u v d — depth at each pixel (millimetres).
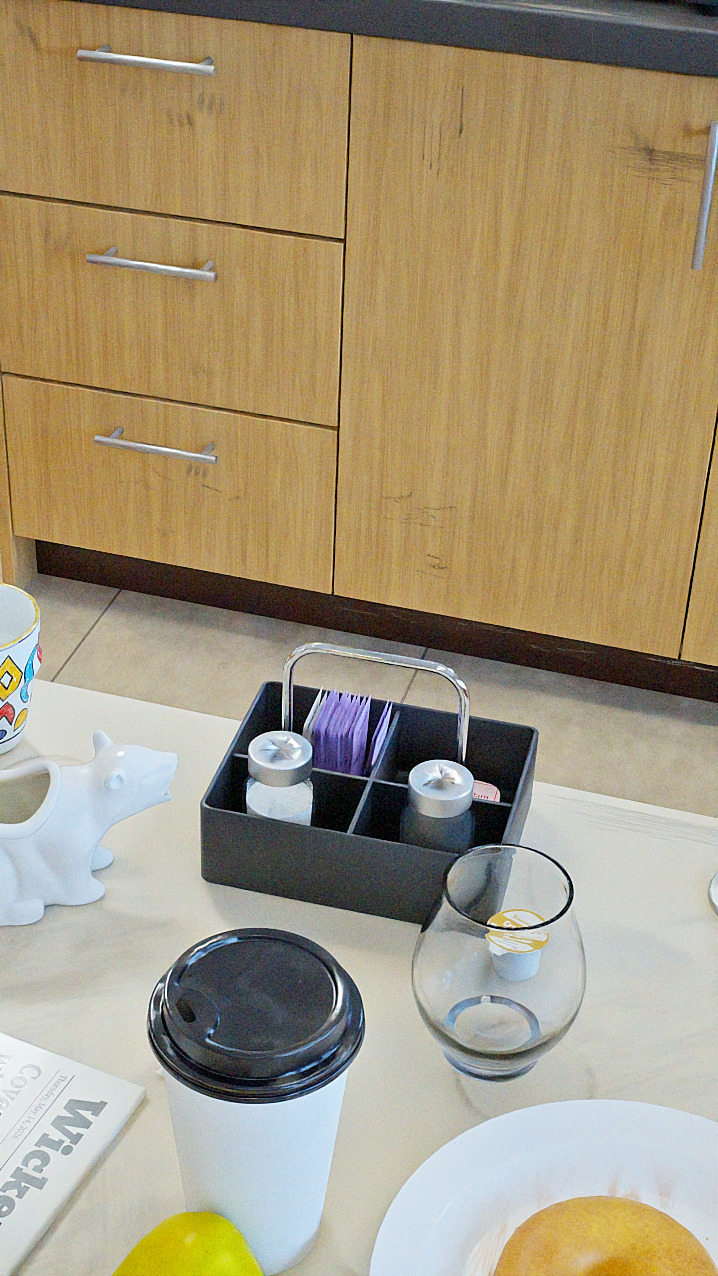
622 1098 945
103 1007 984
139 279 2362
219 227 2292
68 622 2644
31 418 2521
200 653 2591
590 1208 857
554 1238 843
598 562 2392
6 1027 970
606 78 2063
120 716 1198
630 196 2127
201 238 2307
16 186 2341
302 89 2169
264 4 2105
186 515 2533
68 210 2338
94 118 2262
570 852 1103
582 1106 910
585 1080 954
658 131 2078
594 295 2202
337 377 2357
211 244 2308
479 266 2224
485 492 2384
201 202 2281
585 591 2420
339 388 2371
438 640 2611
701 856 1104
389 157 2183
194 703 2493
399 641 2631
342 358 2341
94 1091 928
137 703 1211
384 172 2195
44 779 1043
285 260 2291
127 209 2328
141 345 2412
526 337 2255
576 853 1102
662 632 2420
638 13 2027
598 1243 845
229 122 2216
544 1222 851
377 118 2162
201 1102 775
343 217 2240
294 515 2484
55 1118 913
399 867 1025
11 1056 945
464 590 2472
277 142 2212
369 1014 987
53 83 2253
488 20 2044
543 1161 891
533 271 2208
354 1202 884
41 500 2589
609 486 2330
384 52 2118
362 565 2496
